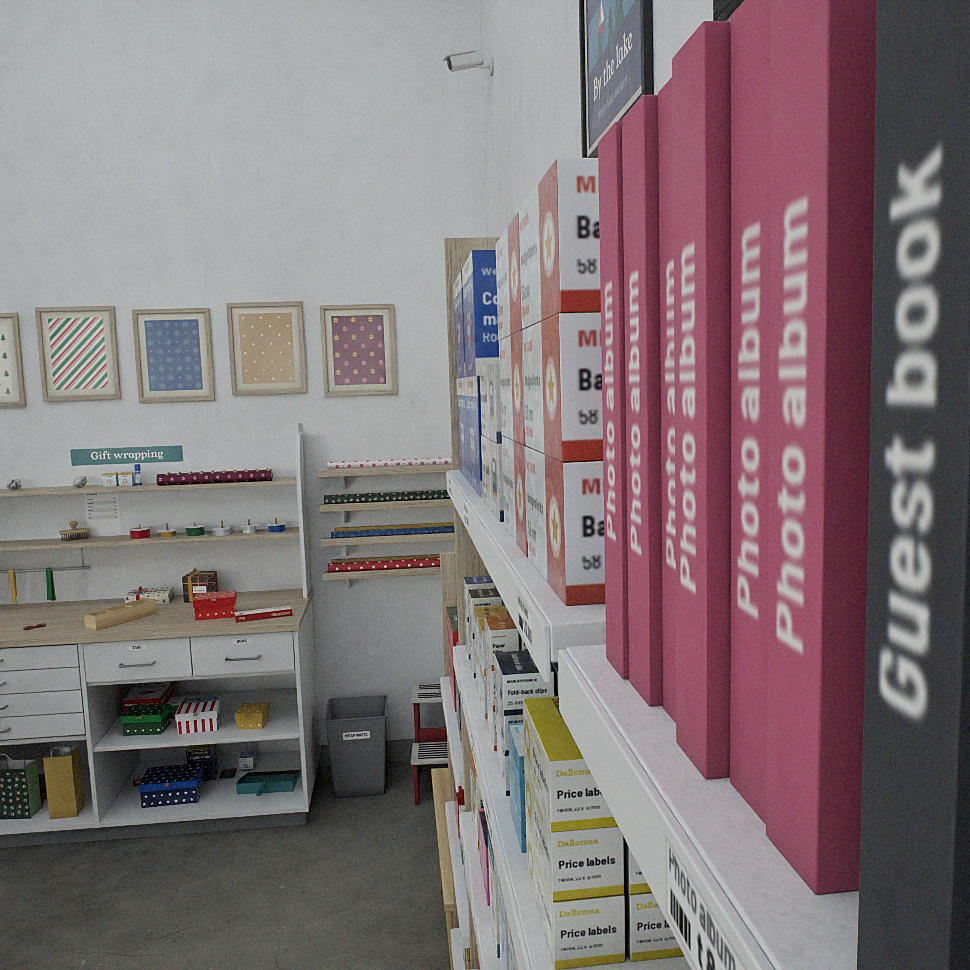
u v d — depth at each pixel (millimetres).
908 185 163
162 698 3824
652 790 294
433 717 4275
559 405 527
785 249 230
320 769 4206
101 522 3981
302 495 3927
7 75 3734
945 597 157
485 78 3838
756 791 272
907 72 162
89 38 3754
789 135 225
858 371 214
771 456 245
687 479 303
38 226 3818
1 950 2876
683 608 314
